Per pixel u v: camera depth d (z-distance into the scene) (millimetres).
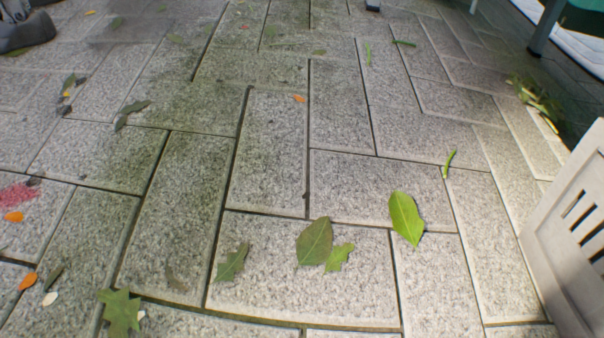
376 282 337
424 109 558
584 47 988
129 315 283
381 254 360
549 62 838
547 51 895
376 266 349
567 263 303
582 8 913
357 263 350
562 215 348
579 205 294
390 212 389
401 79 611
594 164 280
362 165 450
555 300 308
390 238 382
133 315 283
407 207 400
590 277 277
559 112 592
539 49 814
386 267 348
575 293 291
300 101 525
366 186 426
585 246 284
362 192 419
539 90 657
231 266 332
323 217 384
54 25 624
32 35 585
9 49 570
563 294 299
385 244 368
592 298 274
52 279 290
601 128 270
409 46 716
